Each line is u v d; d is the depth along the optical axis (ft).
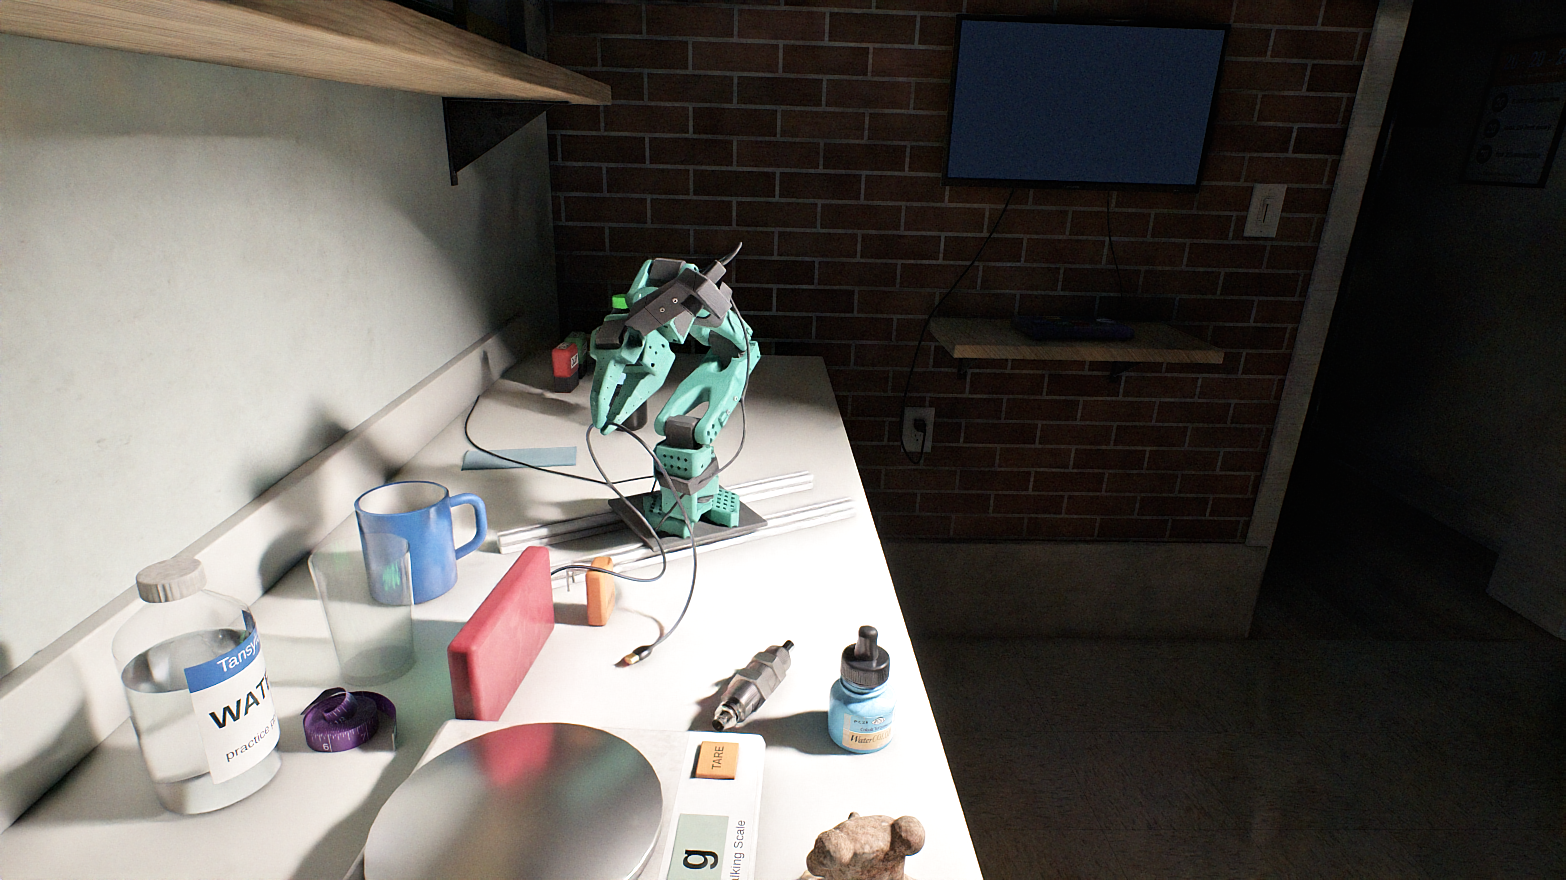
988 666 7.346
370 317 3.405
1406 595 8.778
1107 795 5.914
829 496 3.430
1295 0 6.060
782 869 1.662
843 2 5.974
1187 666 7.438
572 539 2.995
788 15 5.993
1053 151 6.231
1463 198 10.460
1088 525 7.500
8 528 1.760
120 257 2.057
